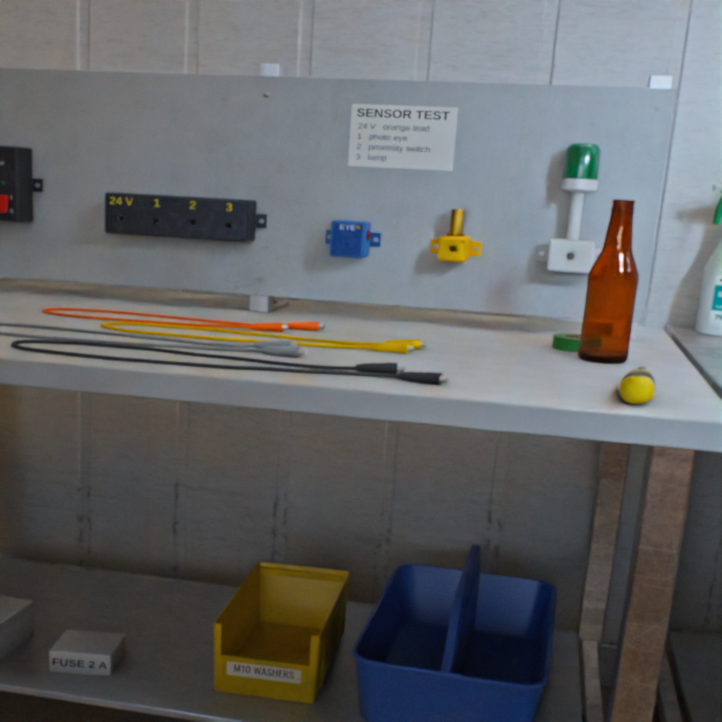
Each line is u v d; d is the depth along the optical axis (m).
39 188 1.476
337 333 1.285
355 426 1.756
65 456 1.886
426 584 1.587
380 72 1.603
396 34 1.584
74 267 1.499
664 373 1.109
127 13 1.662
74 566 1.785
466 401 0.914
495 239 1.365
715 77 1.507
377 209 1.387
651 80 1.281
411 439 1.741
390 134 1.359
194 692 1.347
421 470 1.751
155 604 1.619
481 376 1.031
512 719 1.233
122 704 1.310
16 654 1.427
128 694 1.332
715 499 1.660
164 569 1.902
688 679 1.458
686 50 1.506
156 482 1.861
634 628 0.966
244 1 1.619
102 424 1.854
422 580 1.587
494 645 1.530
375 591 1.829
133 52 1.675
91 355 1.018
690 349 1.307
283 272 1.436
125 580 1.710
